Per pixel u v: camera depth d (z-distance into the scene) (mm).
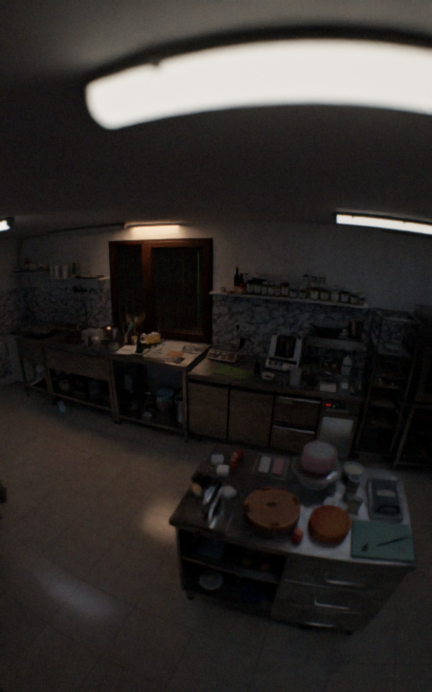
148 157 758
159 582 1784
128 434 3538
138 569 1876
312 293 3033
